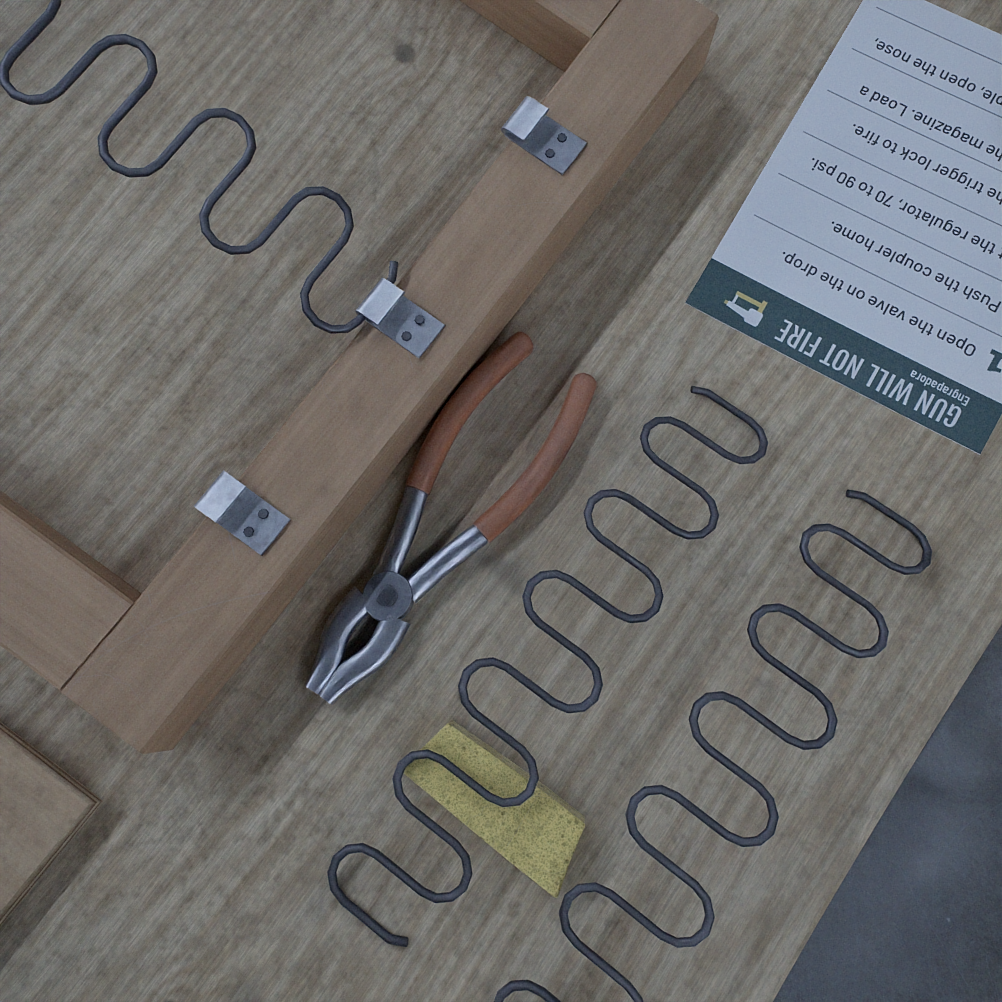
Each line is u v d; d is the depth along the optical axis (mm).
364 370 464
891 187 526
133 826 459
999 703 1251
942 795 1228
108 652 436
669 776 463
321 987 445
